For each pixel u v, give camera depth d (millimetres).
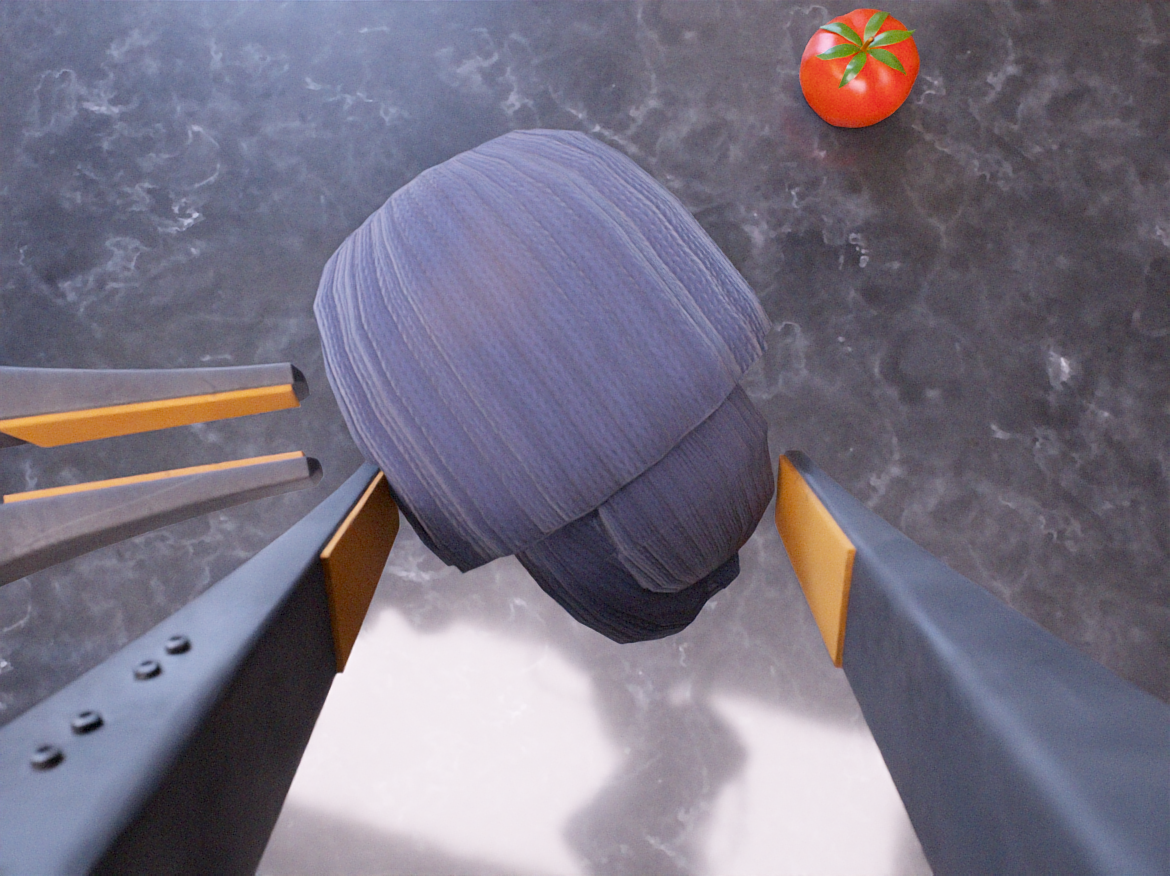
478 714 429
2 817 71
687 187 462
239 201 475
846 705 420
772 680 423
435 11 485
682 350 139
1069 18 464
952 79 463
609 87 473
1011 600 422
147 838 74
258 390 145
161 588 447
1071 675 89
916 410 438
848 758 416
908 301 446
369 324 141
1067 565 423
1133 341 437
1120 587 420
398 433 147
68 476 458
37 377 134
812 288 450
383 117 478
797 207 457
